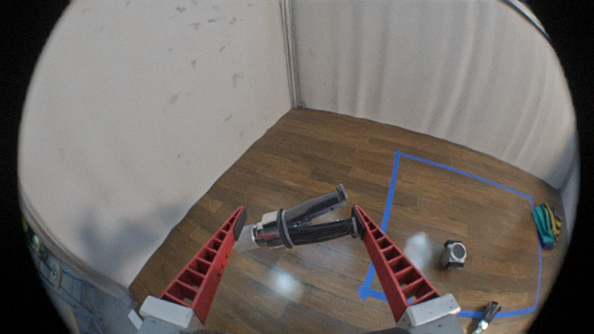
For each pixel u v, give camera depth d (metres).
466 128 0.574
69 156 0.181
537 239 0.261
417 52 0.513
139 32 0.237
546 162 0.362
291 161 0.617
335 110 0.822
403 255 0.095
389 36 0.523
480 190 0.458
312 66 0.729
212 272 0.088
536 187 0.399
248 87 0.588
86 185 0.224
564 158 0.245
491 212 0.395
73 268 0.157
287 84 0.795
